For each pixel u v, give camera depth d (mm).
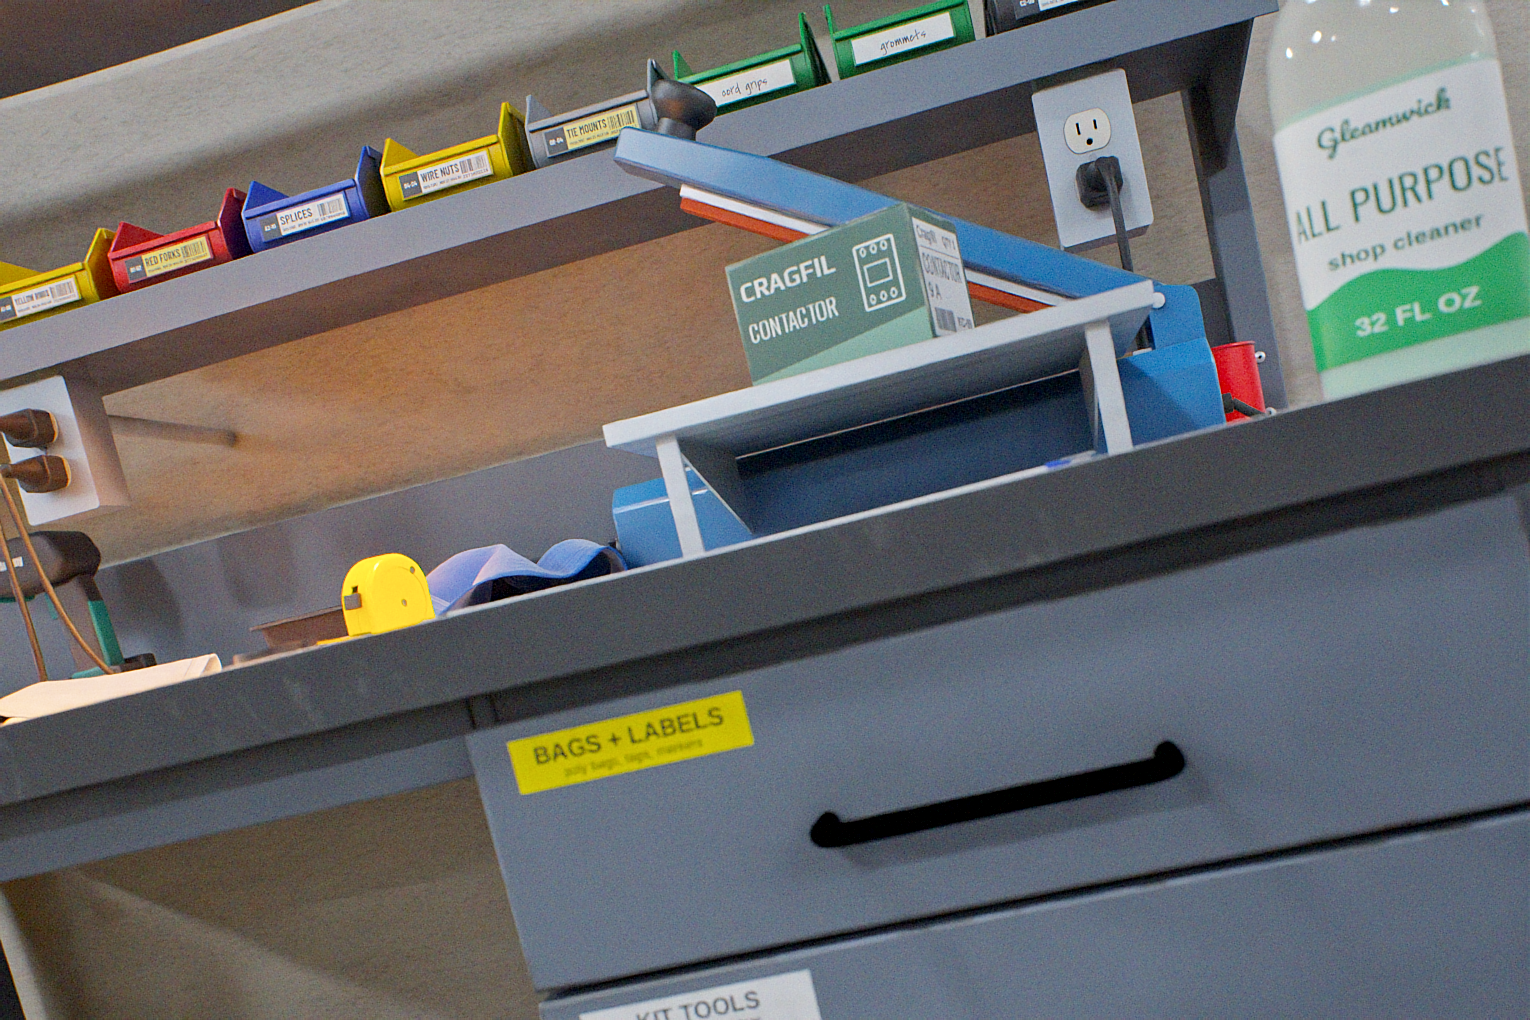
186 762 612
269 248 1094
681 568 570
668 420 724
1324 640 553
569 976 616
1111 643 563
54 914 1528
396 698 594
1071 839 578
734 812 594
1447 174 567
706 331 1342
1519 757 551
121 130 1381
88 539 1301
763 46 1294
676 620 574
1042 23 982
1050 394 889
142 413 1425
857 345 779
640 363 1354
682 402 1355
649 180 1032
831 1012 603
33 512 1149
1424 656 549
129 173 1386
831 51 1287
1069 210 1013
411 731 633
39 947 1537
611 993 615
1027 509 549
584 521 1323
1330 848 569
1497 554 540
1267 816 567
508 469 1324
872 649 576
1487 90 561
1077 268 893
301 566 1365
